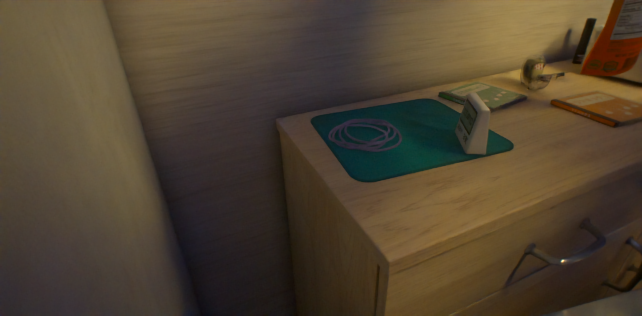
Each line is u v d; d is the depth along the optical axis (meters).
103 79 0.378
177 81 0.578
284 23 0.610
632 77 0.770
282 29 0.613
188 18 0.543
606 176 0.472
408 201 0.429
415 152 0.533
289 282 0.927
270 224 0.806
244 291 0.870
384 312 0.402
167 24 0.534
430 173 0.483
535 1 0.844
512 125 0.612
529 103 0.701
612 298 0.476
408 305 0.417
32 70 0.204
